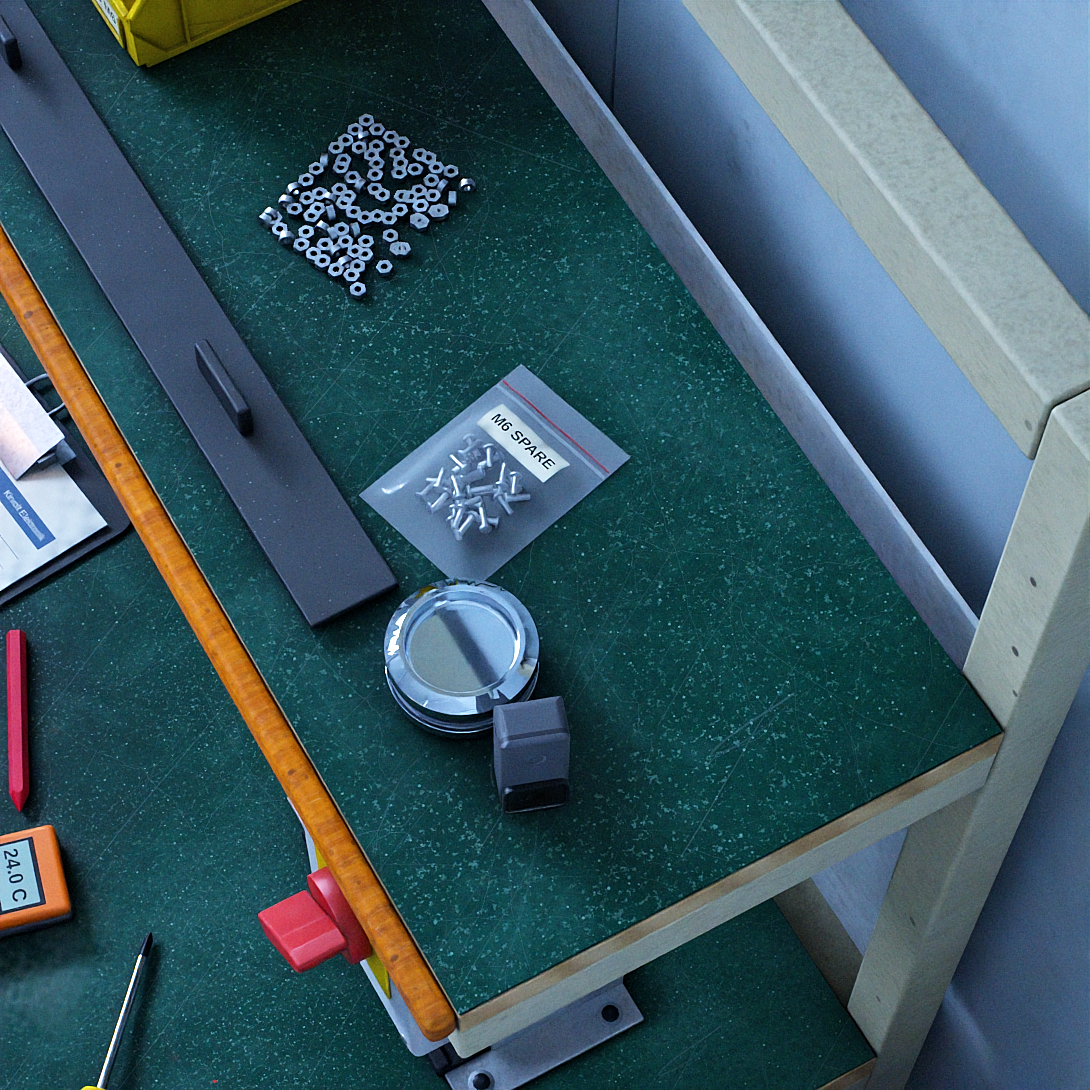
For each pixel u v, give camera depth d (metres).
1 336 1.688
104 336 1.182
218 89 1.245
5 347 1.685
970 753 1.091
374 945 1.061
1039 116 0.984
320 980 1.490
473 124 1.235
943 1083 1.621
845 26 1.004
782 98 1.012
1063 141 0.977
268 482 1.138
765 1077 1.463
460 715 1.066
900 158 0.975
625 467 1.150
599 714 1.096
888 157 0.976
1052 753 1.241
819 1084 1.461
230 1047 1.472
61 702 1.570
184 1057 1.470
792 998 1.484
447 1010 1.038
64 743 1.558
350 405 1.165
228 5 1.249
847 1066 1.466
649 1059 1.468
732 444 1.155
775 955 1.496
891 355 1.203
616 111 1.379
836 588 1.122
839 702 1.098
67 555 1.612
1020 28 0.968
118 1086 1.462
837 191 1.005
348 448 1.155
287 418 1.153
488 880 1.062
